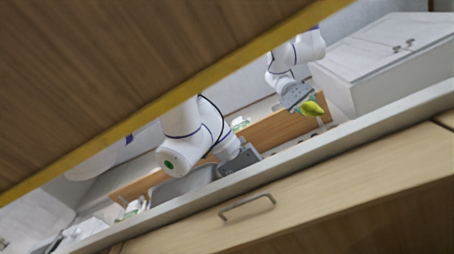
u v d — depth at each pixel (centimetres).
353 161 41.3
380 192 34.5
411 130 40.1
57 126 36.3
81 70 31.3
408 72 101.1
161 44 29.7
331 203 37.3
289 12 28.0
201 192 52.1
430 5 153.7
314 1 27.4
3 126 36.1
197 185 68.7
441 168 32.8
